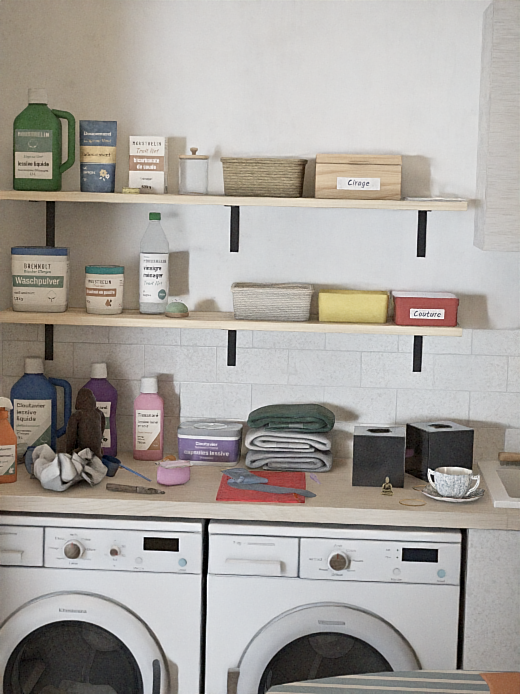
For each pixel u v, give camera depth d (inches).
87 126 147.59
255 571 131.18
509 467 148.74
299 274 152.69
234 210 152.08
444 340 152.11
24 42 151.62
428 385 152.81
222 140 151.51
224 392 154.34
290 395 153.92
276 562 131.64
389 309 152.52
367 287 152.39
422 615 132.11
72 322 144.85
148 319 144.31
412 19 148.71
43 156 146.30
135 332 154.18
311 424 146.80
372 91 149.87
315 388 153.65
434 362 152.50
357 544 131.54
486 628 132.75
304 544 131.87
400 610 132.19
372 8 148.84
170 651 134.32
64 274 147.91
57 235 153.89
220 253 152.97
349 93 150.05
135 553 133.23
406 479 144.71
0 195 143.76
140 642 132.54
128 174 152.59
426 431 143.29
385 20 148.90
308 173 151.34
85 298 154.52
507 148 138.00
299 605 132.76
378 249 151.82
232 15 149.86
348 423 153.89
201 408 154.72
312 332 152.94
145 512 132.97
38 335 154.92
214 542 132.48
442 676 90.78
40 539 133.66
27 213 153.81
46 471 134.95
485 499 136.57
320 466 147.19
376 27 149.05
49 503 133.47
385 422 153.59
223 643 133.68
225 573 132.81
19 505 133.68
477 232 146.47
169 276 153.63
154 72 151.11
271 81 150.43
